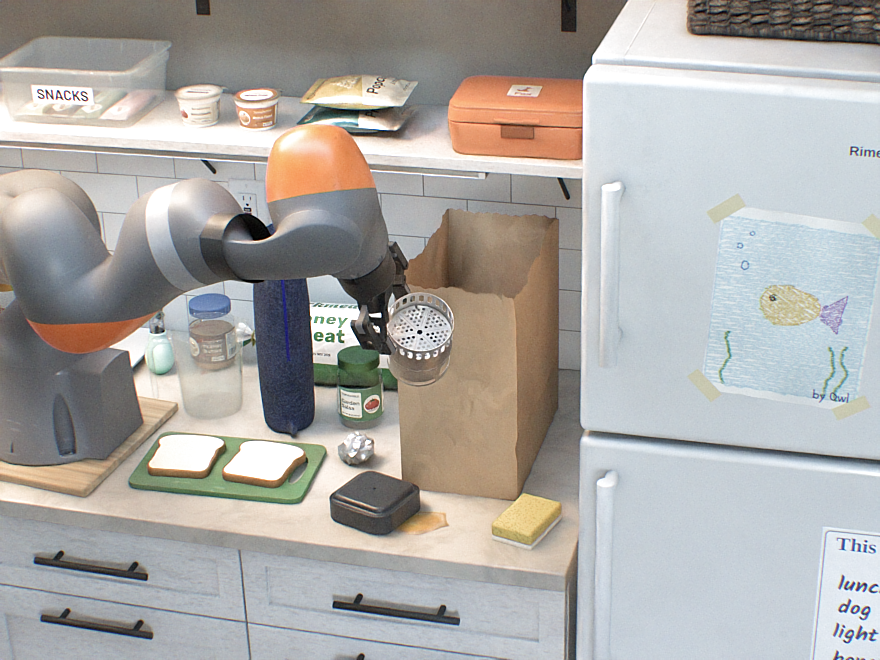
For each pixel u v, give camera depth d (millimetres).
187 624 2707
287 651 2676
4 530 2739
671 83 1986
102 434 2727
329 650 2652
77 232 2238
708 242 2055
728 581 2247
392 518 2548
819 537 2184
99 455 2738
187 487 2670
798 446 2137
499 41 2801
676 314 2106
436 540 2536
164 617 2714
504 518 2533
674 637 2307
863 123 1942
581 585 2312
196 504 2644
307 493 2665
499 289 2811
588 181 2064
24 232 2220
